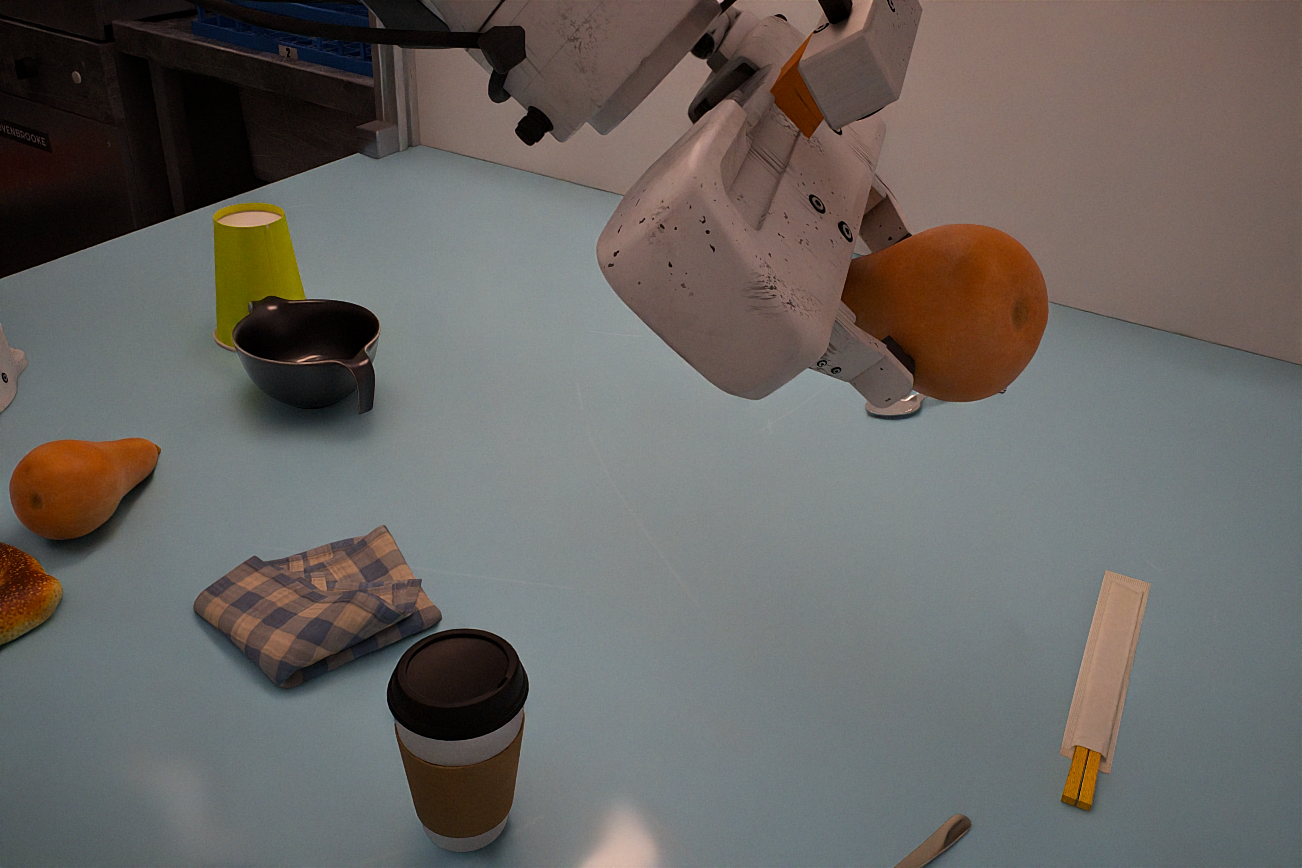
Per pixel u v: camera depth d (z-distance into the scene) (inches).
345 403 37.78
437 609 28.64
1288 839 24.26
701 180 13.72
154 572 29.97
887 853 23.47
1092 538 33.25
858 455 36.52
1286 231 41.83
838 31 14.46
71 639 27.69
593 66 15.04
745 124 15.13
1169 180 43.10
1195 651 29.24
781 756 25.57
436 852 22.97
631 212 14.54
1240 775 25.73
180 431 35.85
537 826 23.63
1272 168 41.20
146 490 33.07
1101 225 45.06
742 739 25.95
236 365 39.62
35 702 25.89
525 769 24.91
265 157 87.28
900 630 29.40
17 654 27.17
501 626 28.81
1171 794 25.16
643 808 24.16
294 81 76.15
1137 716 27.16
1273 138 40.78
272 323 38.21
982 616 30.03
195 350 40.40
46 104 91.61
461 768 21.15
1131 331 45.38
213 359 39.90
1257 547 33.26
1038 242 46.60
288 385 35.55
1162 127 42.45
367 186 55.29
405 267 47.35
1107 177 44.18
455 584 30.13
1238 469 36.89
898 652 28.68
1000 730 26.56
